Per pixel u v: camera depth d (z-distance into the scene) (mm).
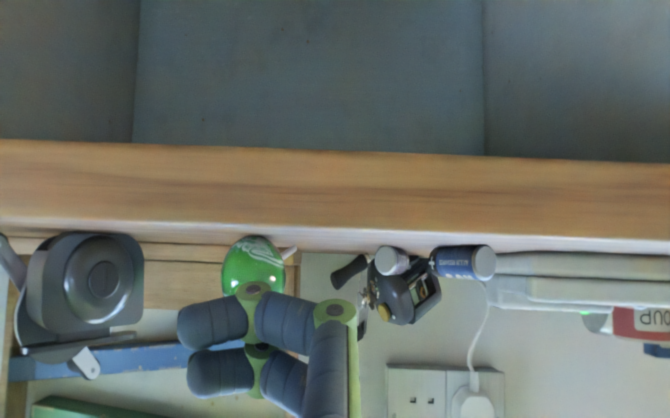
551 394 563
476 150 563
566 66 368
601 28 321
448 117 567
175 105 572
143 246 384
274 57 576
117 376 462
